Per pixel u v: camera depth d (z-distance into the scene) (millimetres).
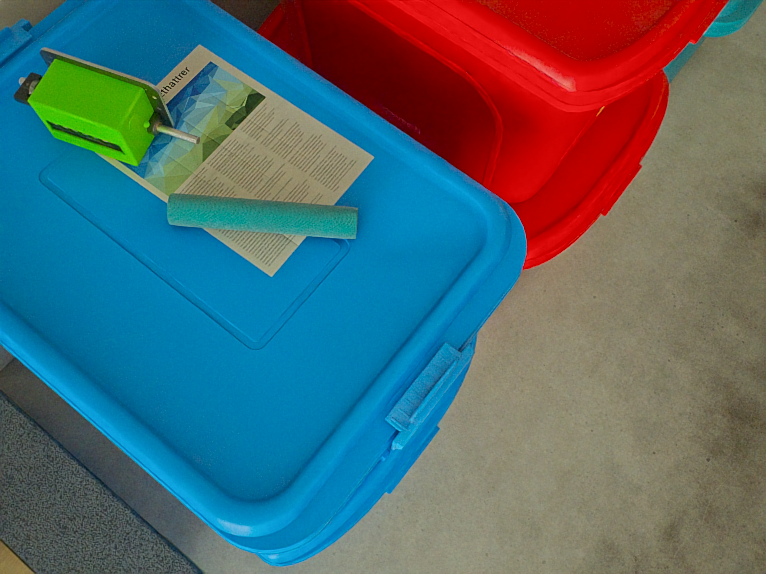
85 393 644
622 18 737
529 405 1283
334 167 753
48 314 682
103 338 676
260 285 702
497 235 718
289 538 617
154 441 631
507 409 1279
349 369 674
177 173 743
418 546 1188
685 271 1392
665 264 1396
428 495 1219
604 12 739
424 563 1179
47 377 656
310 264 712
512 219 739
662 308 1362
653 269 1391
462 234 730
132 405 654
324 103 778
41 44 782
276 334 684
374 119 763
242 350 676
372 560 1178
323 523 623
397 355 670
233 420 652
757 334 1350
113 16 815
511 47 713
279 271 708
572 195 1065
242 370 669
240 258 711
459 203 743
